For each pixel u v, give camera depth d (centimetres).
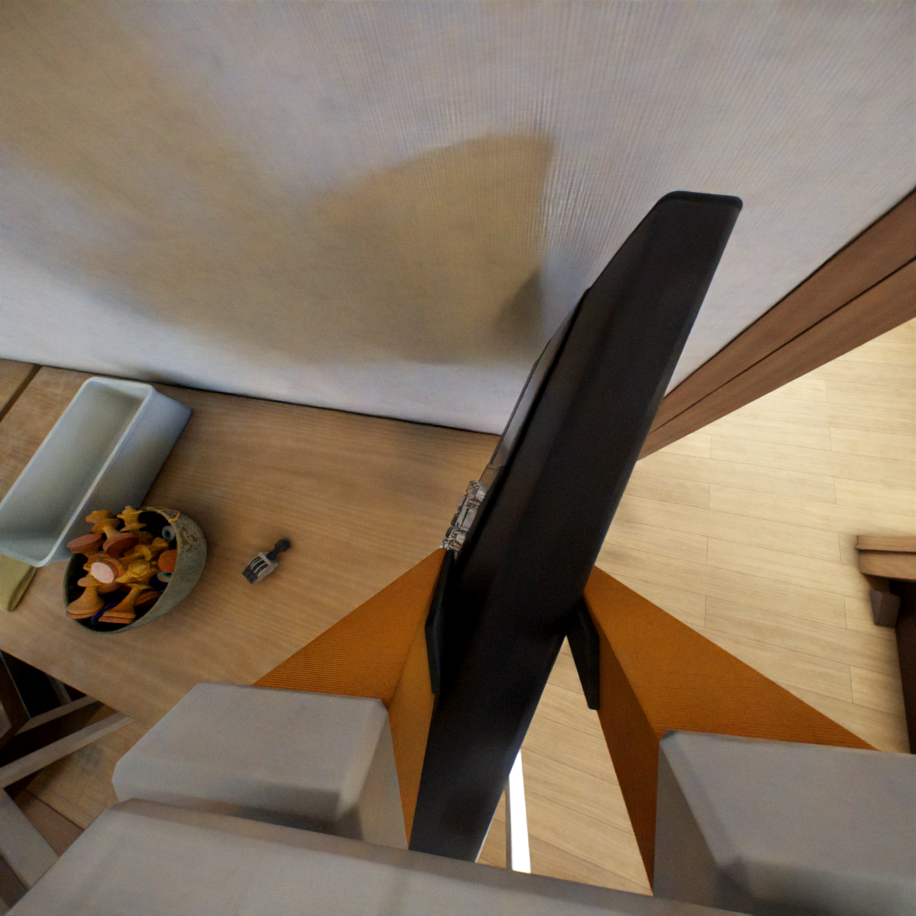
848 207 9.9
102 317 32.5
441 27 8.1
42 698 116.2
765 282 12.9
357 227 14.7
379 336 23.9
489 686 6.2
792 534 104.9
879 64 7.2
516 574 6.5
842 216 10.2
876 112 7.9
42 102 12.3
